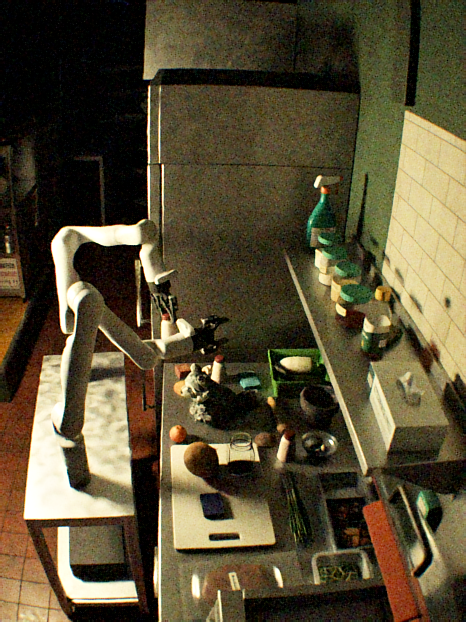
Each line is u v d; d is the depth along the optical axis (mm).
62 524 1744
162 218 2098
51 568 1866
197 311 2271
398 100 1448
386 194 1677
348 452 1874
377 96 1699
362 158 1897
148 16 2797
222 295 2242
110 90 6600
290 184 2028
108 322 1678
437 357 1331
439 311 1323
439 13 1149
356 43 1861
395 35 1406
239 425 1983
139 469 2937
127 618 2111
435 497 1281
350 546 1498
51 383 2363
